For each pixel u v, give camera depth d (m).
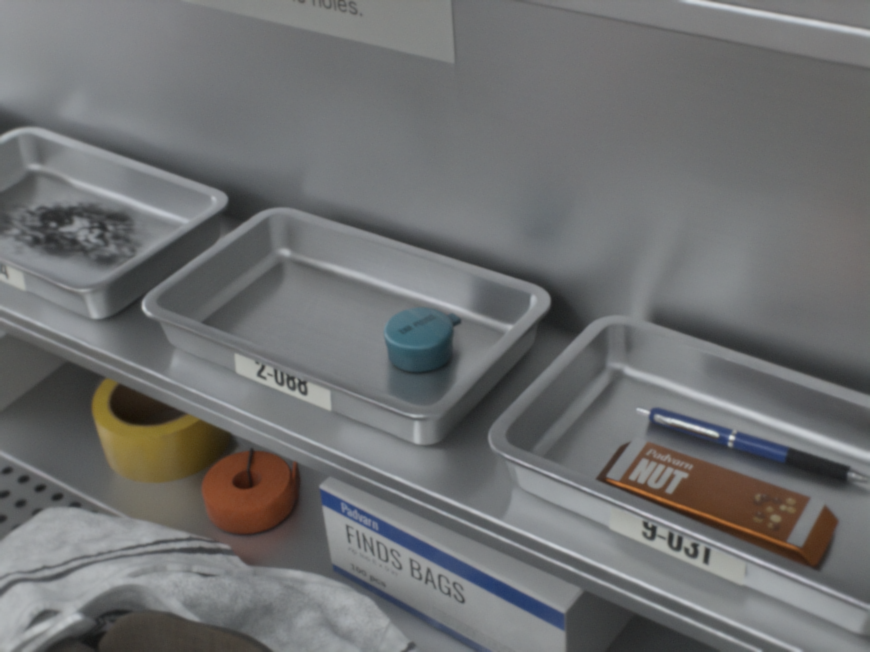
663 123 0.702
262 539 0.957
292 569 0.930
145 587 0.793
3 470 1.054
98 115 1.000
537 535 0.685
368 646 0.854
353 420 0.771
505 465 0.730
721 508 0.665
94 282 0.846
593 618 0.813
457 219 0.834
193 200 0.942
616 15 0.382
